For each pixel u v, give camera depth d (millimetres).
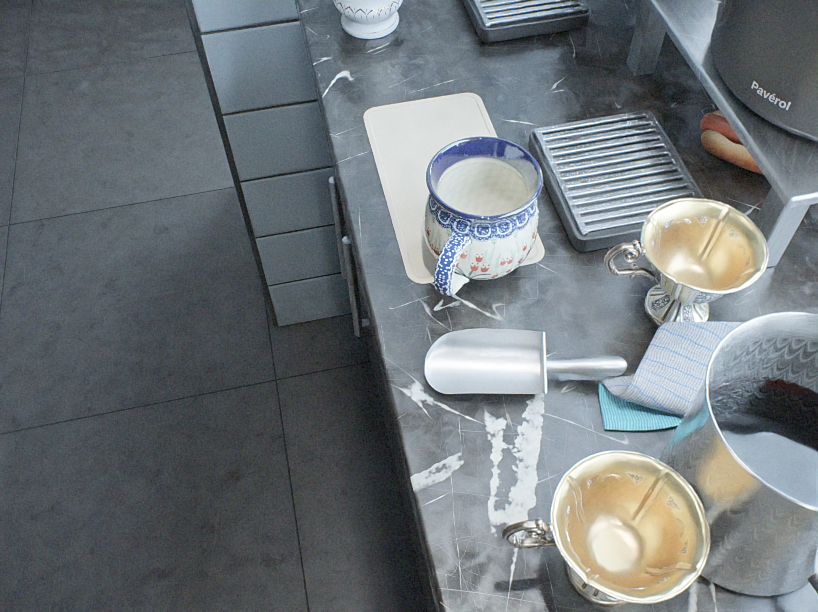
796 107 632
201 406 1680
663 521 512
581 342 661
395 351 659
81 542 1512
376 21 891
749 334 497
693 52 726
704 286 648
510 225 630
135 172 2097
